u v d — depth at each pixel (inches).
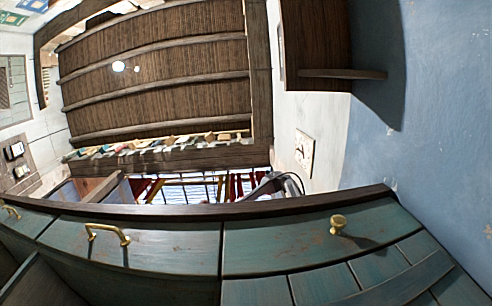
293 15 13.75
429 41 5.57
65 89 68.70
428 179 7.88
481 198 3.34
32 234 8.86
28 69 42.53
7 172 35.38
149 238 10.59
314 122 28.17
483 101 2.97
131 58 66.32
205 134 77.49
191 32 63.44
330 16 13.50
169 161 75.76
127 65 67.45
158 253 9.40
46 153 60.60
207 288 7.93
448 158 6.06
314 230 10.26
